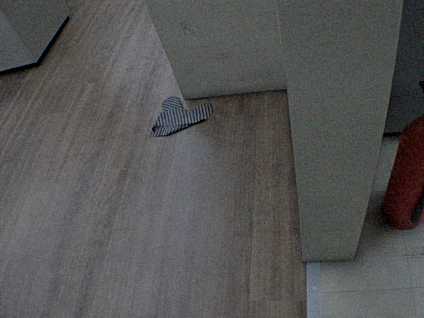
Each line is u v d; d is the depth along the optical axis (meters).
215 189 1.177
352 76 0.435
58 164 1.441
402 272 0.862
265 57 1.272
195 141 1.330
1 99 1.917
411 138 0.704
